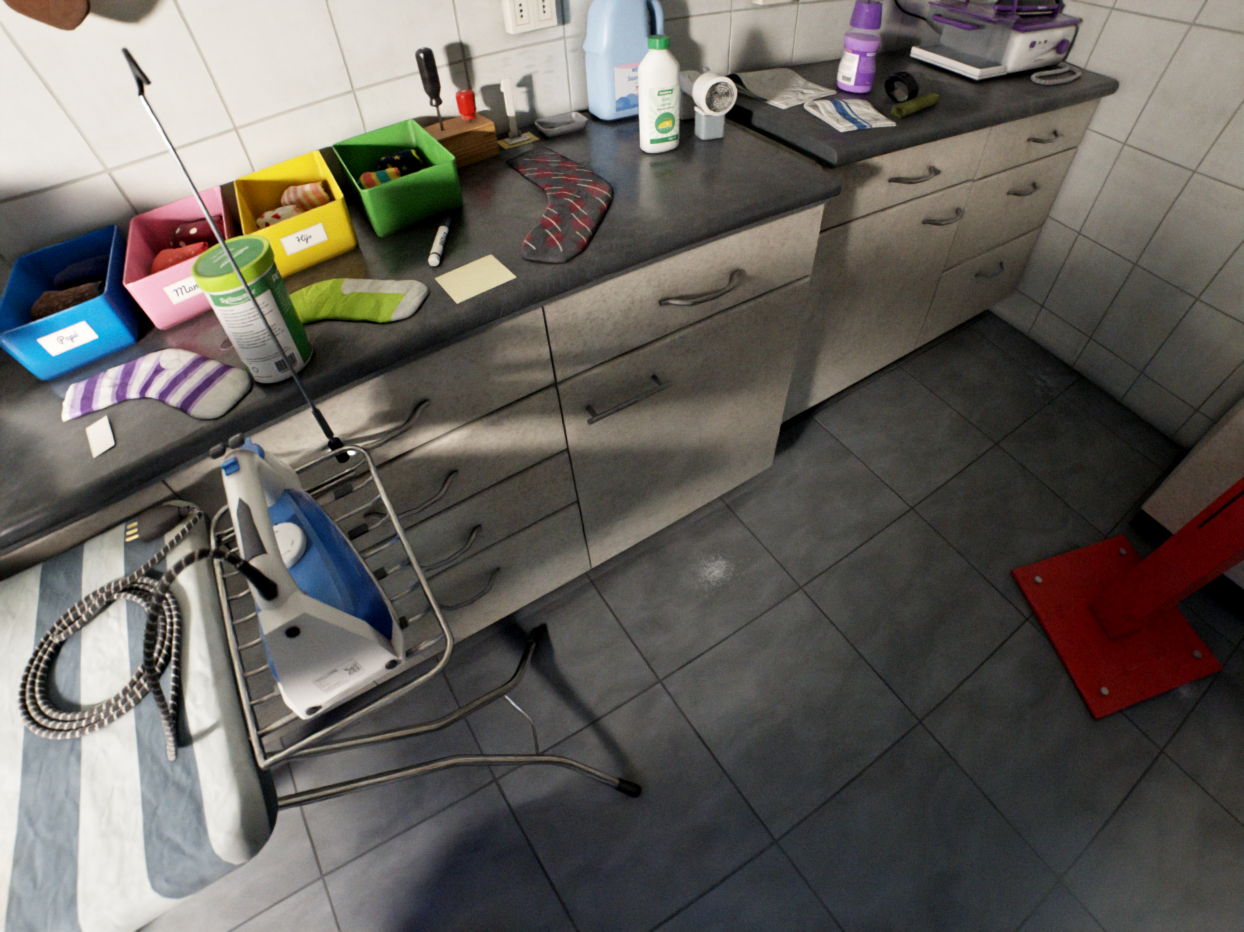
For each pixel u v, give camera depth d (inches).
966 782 44.49
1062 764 44.65
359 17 32.08
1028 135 53.39
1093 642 50.82
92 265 29.79
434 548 39.45
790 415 63.49
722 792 45.31
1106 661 49.53
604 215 33.57
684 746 47.82
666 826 43.75
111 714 17.68
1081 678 48.73
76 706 18.01
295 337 24.90
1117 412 70.54
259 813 16.74
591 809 44.69
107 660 19.13
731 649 53.19
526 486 40.69
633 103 42.69
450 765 37.63
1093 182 62.49
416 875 41.21
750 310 41.61
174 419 24.26
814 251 41.12
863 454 67.06
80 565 21.79
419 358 29.20
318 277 30.93
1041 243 72.01
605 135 41.52
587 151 39.68
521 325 31.49
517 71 40.12
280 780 45.44
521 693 50.94
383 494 24.39
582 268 30.27
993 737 46.64
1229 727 45.39
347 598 18.68
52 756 16.94
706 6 44.00
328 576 19.08
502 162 39.13
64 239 30.41
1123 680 48.26
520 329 31.63
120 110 28.27
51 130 27.15
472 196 35.95
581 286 31.44
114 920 14.47
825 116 42.80
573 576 52.57
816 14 49.78
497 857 42.26
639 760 47.16
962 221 57.21
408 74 36.17
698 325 39.70
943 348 78.57
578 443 40.80
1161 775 43.35
